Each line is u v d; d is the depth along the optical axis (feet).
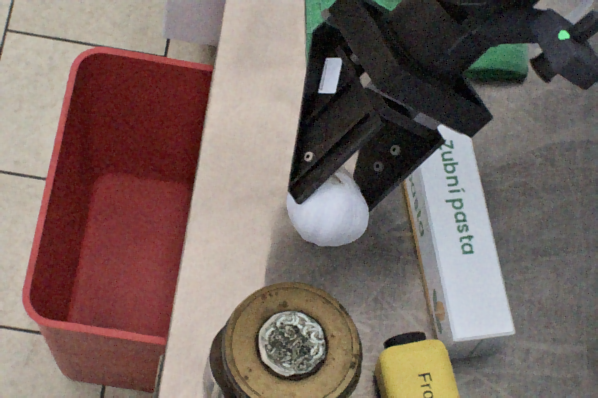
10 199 6.179
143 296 6.067
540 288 3.181
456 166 3.102
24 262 6.078
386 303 3.123
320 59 2.836
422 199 3.082
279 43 3.339
